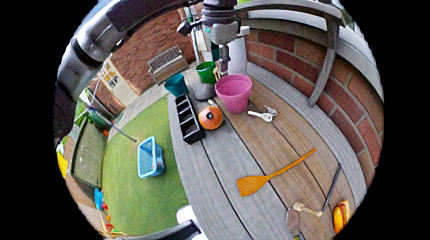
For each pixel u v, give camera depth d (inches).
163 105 80.48
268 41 13.15
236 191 7.90
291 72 12.92
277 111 11.82
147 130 67.49
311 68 8.86
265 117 11.43
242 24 13.82
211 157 10.71
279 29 8.60
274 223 4.68
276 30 9.20
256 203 6.65
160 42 88.18
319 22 3.95
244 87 12.66
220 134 12.17
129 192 37.72
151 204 32.82
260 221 5.31
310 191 5.21
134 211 28.68
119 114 115.41
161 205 32.49
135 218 25.18
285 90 13.48
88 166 33.57
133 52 77.48
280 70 15.06
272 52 14.12
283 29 8.06
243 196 7.17
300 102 11.47
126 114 102.05
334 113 7.70
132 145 62.78
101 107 88.75
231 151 10.56
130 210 28.68
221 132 12.30
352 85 3.45
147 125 71.18
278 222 4.60
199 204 7.72
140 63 92.62
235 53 10.68
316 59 7.28
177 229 13.36
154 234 7.64
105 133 87.85
